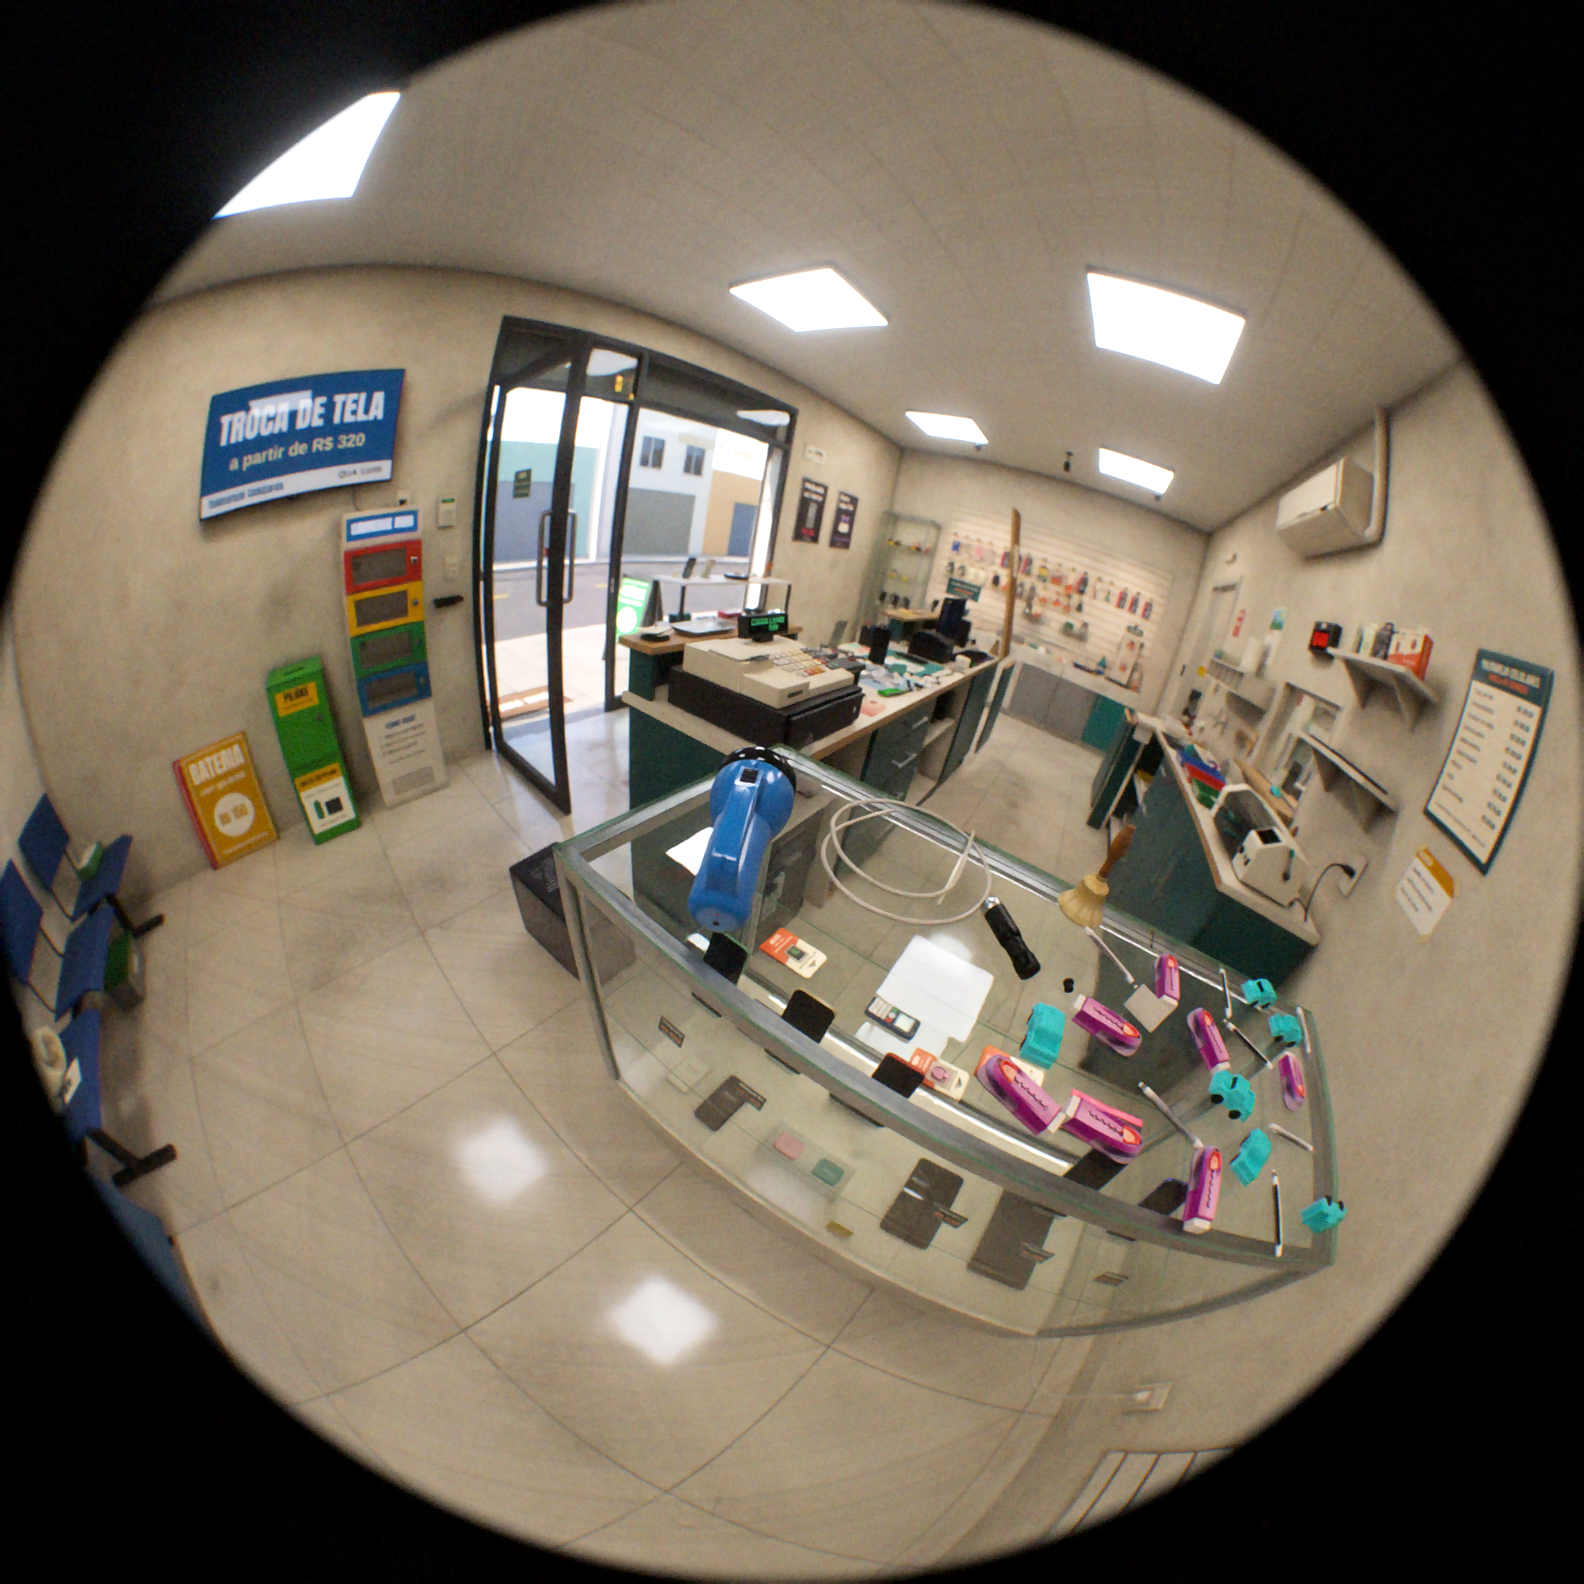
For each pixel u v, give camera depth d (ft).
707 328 6.582
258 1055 2.057
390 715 5.429
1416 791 1.288
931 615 8.894
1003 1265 1.824
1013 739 13.489
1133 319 2.722
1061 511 12.811
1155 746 8.273
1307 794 3.185
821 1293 2.130
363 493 4.016
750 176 1.959
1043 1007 1.360
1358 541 2.052
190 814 2.930
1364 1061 0.998
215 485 1.758
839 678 3.861
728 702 3.454
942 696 8.085
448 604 6.145
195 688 2.707
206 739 3.078
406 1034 3.216
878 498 15.494
